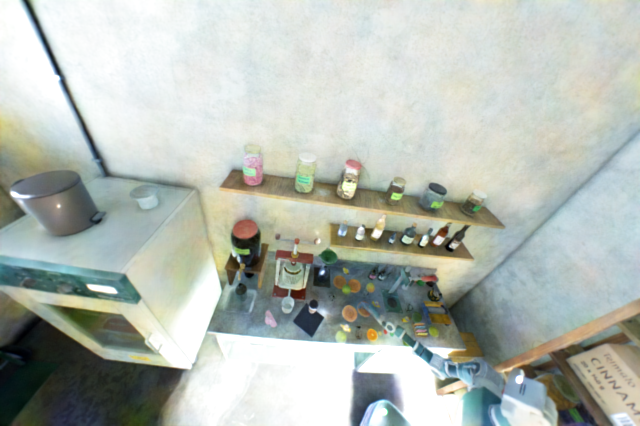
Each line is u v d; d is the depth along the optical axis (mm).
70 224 855
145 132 1093
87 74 922
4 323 1413
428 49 861
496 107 992
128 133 1096
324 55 884
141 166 1219
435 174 1226
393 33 831
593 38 809
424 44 851
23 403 1261
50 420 1234
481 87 941
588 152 1120
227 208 1405
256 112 1031
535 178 1231
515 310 1553
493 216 1277
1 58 876
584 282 1180
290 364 1686
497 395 743
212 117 1046
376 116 1036
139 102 1000
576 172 1200
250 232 1225
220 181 1277
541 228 1468
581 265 1207
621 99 947
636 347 860
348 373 1768
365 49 868
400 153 1151
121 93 974
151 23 813
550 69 885
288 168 1217
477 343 1764
